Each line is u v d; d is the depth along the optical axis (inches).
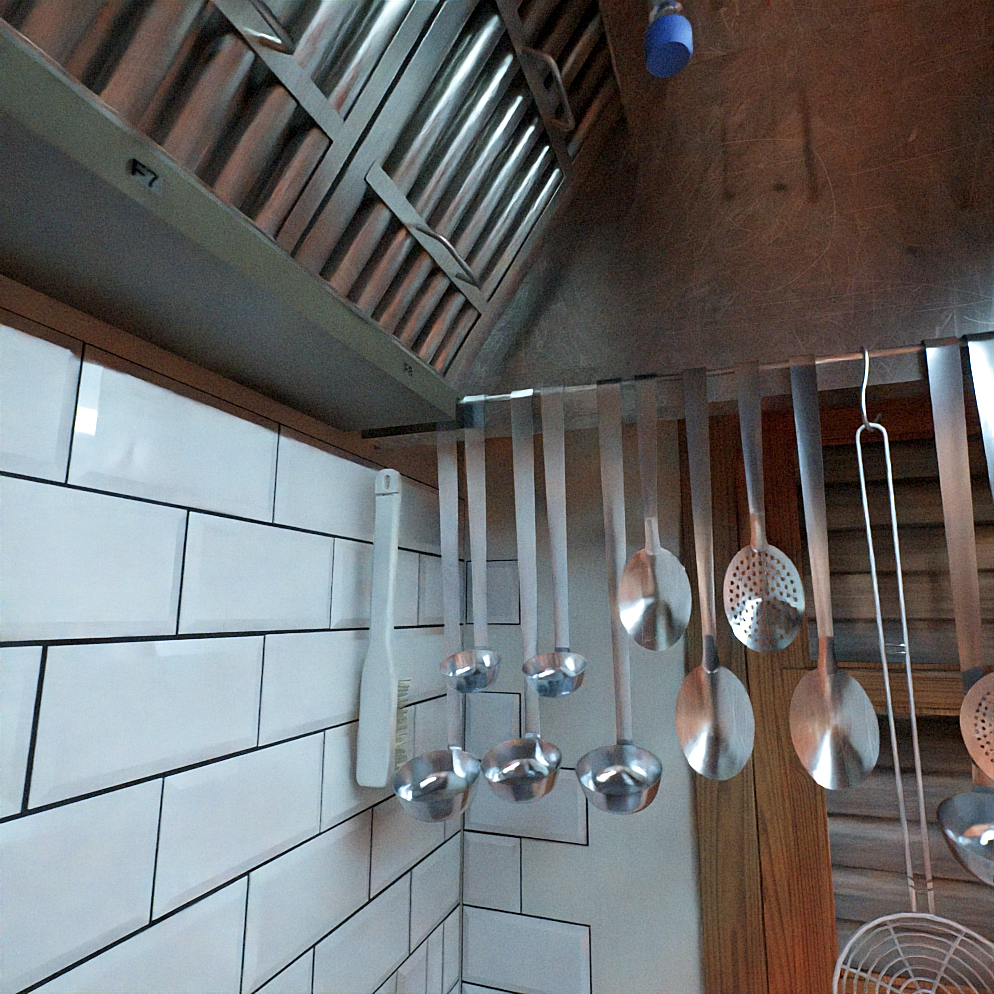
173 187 13.24
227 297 16.17
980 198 23.87
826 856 32.60
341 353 19.66
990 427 20.65
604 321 28.26
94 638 17.07
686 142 28.37
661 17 12.64
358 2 16.05
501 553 40.09
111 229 13.30
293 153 16.90
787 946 31.17
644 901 33.91
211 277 15.20
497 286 27.51
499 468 41.14
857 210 25.33
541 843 36.25
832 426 37.36
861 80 26.15
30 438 15.63
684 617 23.21
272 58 14.86
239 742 21.54
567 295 29.11
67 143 11.11
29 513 15.50
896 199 24.90
